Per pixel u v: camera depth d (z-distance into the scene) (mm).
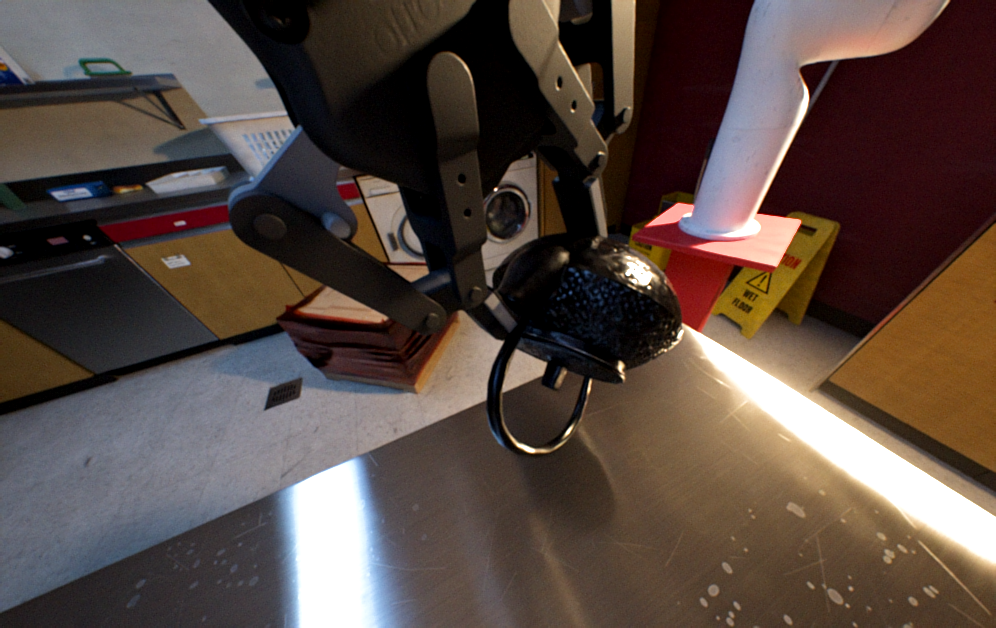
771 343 1522
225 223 1485
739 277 1587
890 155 1220
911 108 1136
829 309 1574
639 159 2329
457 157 71
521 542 197
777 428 245
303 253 64
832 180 1398
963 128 1054
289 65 51
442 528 207
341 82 56
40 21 1274
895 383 1023
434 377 1527
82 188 1422
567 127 89
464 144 70
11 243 1214
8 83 1237
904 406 1022
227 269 1588
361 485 236
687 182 2041
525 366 1536
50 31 1297
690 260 527
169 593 191
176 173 1599
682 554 185
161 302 1551
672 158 2079
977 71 996
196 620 179
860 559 177
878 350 1033
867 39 305
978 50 982
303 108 55
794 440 236
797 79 354
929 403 966
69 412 1544
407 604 177
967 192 1090
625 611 167
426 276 106
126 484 1201
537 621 167
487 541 199
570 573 182
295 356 1753
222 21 1477
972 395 880
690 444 240
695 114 1842
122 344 1583
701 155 1895
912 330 944
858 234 1382
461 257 92
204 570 199
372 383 1488
